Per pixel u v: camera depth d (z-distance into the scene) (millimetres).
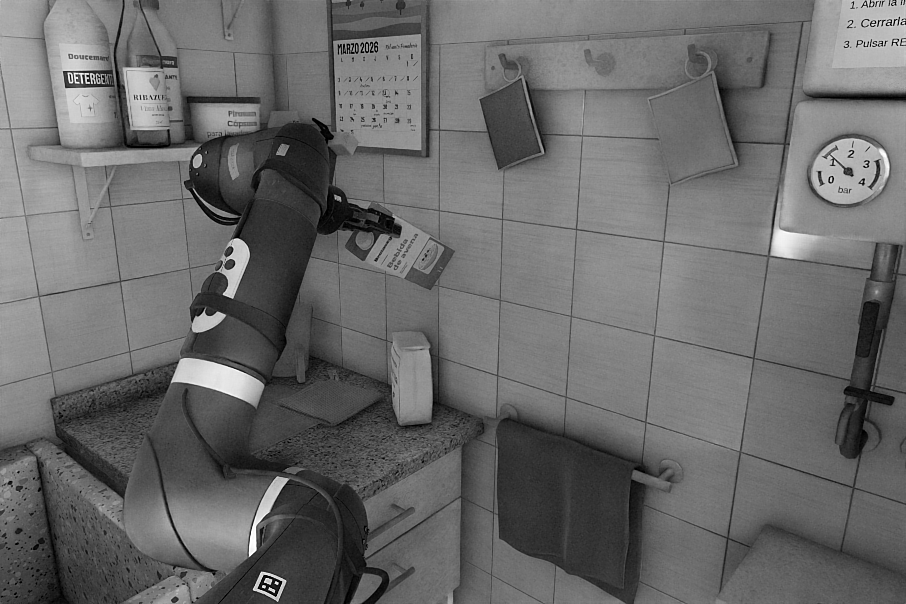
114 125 1164
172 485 602
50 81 1199
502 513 1260
